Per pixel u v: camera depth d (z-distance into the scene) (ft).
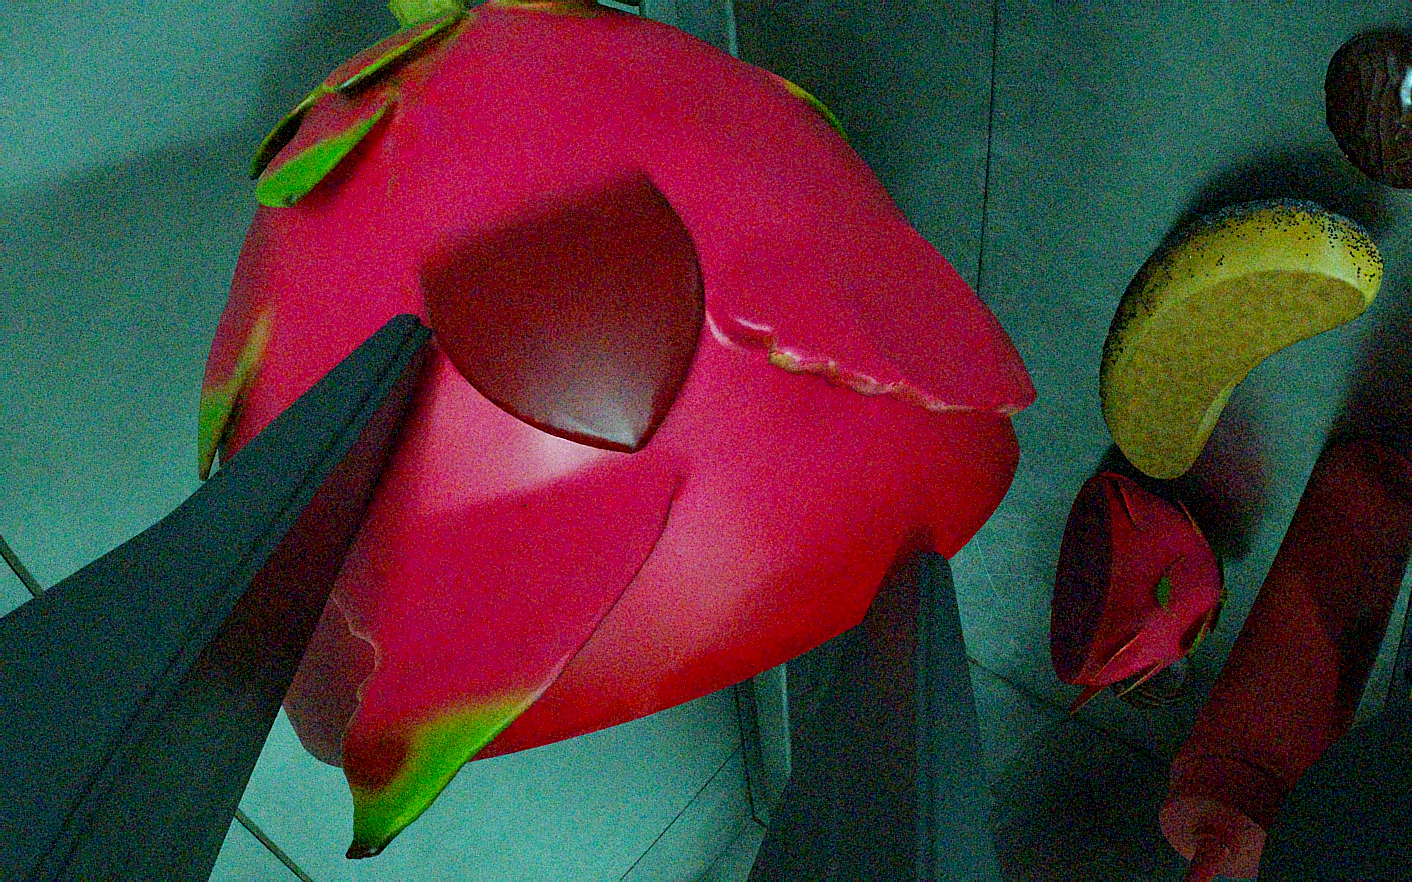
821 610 0.297
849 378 0.284
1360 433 1.199
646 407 0.265
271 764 0.891
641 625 0.289
